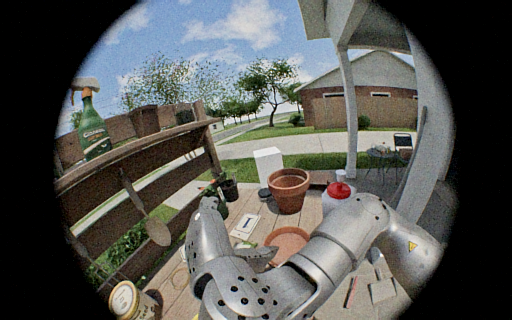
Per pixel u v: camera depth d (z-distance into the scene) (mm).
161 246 345
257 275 84
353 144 1726
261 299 52
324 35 1358
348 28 675
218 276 66
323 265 78
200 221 119
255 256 127
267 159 1671
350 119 1588
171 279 249
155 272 265
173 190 434
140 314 88
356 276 604
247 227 433
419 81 215
